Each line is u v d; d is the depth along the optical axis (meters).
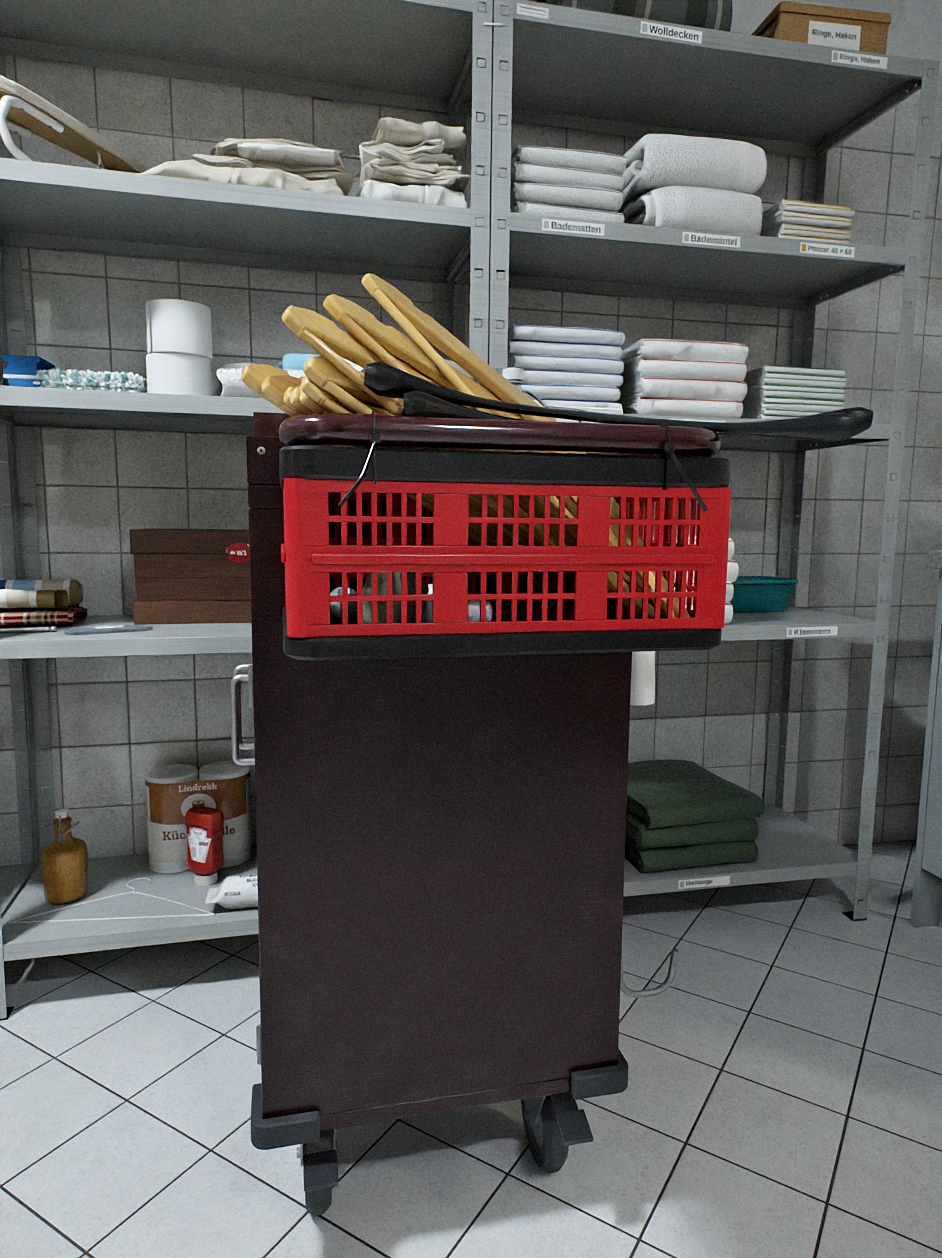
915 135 2.217
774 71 1.795
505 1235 1.125
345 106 1.888
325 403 0.664
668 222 1.703
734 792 1.967
